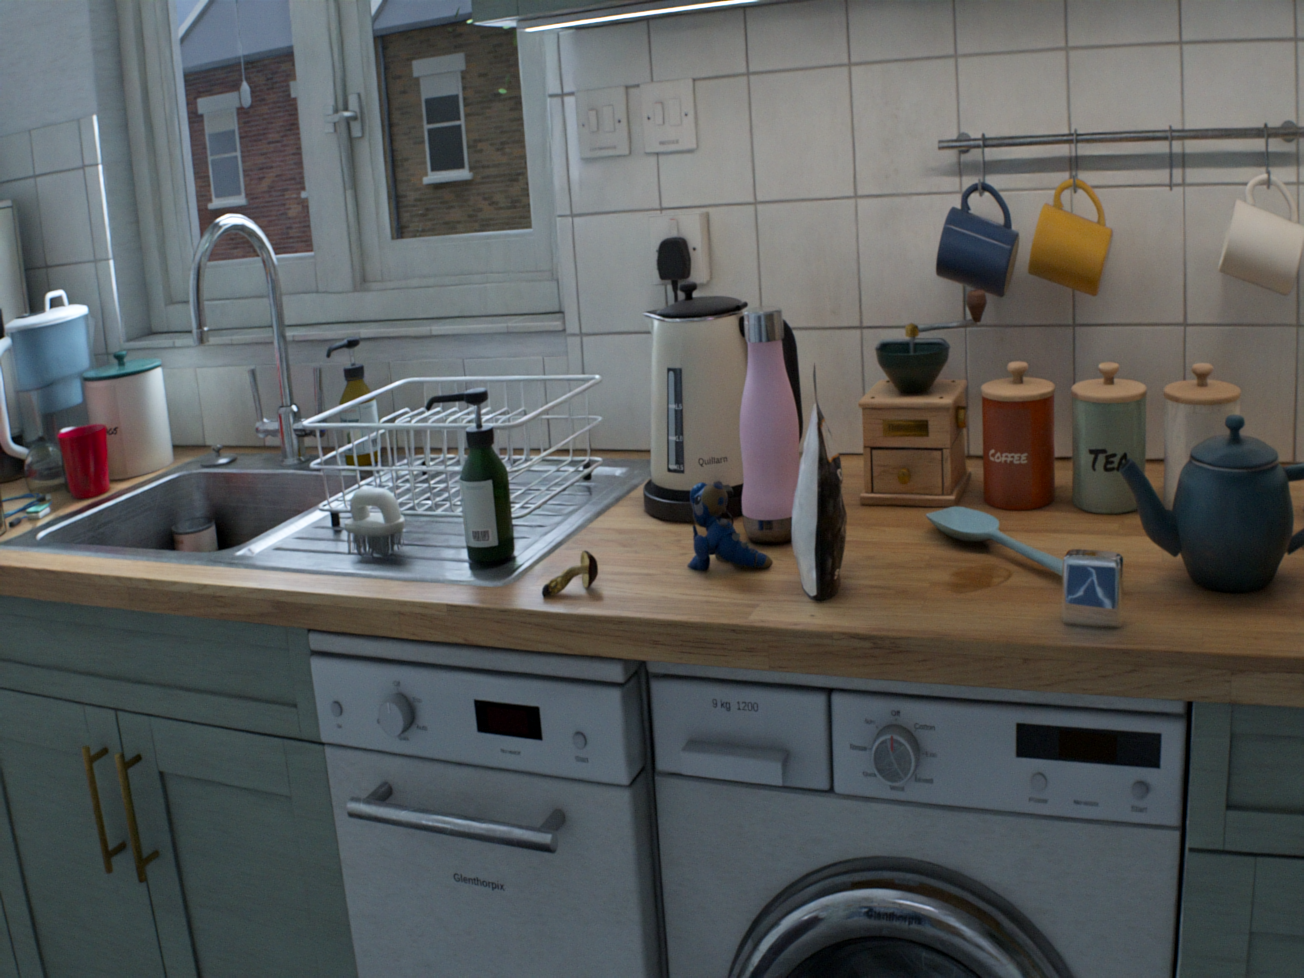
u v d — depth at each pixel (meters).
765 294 1.847
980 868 1.316
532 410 2.047
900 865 1.362
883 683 1.314
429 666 1.506
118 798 1.813
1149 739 1.209
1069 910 1.285
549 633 1.386
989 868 1.312
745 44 1.779
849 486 1.703
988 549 1.421
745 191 1.826
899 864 1.363
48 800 1.903
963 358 1.750
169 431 2.251
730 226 1.846
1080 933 1.285
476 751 1.493
